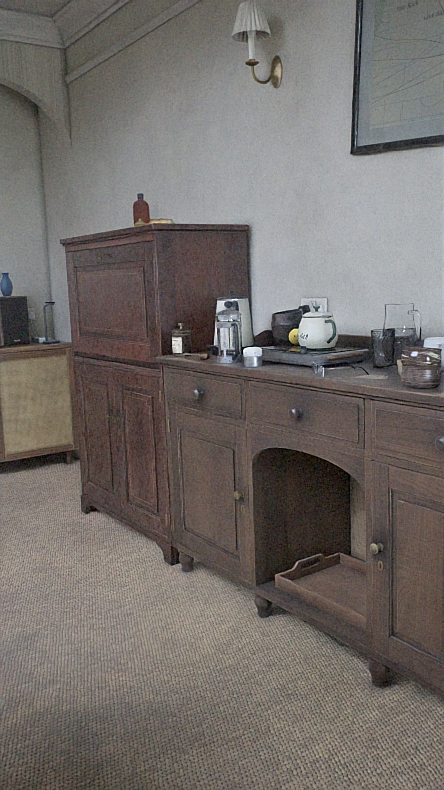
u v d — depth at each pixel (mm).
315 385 2063
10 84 4258
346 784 1680
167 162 3544
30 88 4273
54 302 4641
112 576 2921
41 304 4999
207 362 2552
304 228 2772
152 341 2926
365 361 2410
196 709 1995
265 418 2308
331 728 1889
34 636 2445
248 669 2189
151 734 1892
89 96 4166
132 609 2620
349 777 1703
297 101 2720
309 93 2661
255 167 2977
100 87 4039
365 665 2187
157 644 2360
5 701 2067
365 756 1775
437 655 1843
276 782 1695
